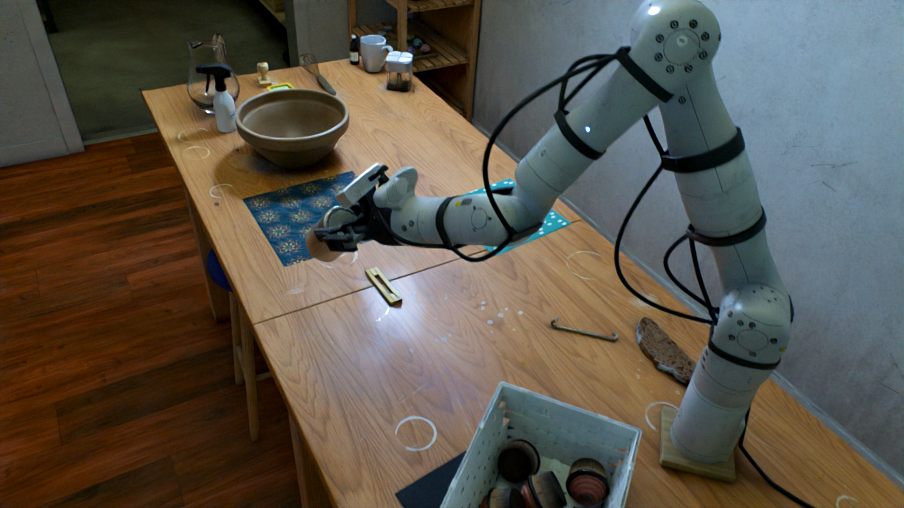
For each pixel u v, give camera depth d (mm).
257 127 1788
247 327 1905
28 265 2742
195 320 2555
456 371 1247
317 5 3620
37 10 2995
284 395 1186
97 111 3768
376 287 1415
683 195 877
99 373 2332
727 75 2216
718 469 1095
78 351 2403
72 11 4892
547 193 863
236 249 1486
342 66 2275
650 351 1299
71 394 2256
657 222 2689
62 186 3186
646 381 1255
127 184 3231
